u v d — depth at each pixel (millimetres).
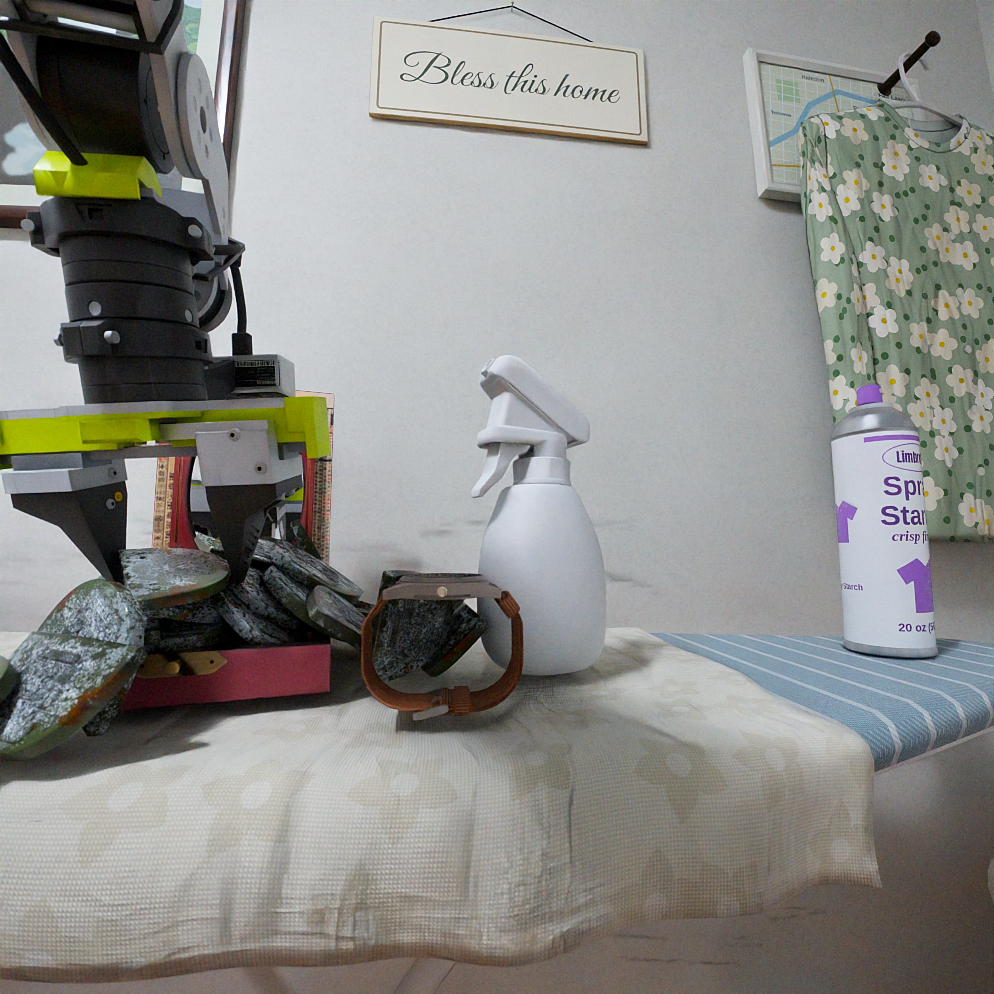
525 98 671
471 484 616
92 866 154
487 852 167
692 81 720
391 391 615
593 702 275
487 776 182
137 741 214
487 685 311
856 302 625
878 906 626
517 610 235
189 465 424
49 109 207
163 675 239
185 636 251
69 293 222
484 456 621
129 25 195
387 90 647
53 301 575
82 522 253
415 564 597
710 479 657
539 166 673
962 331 646
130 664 189
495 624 298
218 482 245
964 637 682
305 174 630
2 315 566
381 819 167
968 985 630
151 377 233
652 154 698
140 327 224
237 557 265
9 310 567
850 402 616
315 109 641
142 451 256
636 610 625
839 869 207
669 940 588
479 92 664
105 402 229
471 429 623
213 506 250
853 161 653
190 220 239
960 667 349
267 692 255
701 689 297
